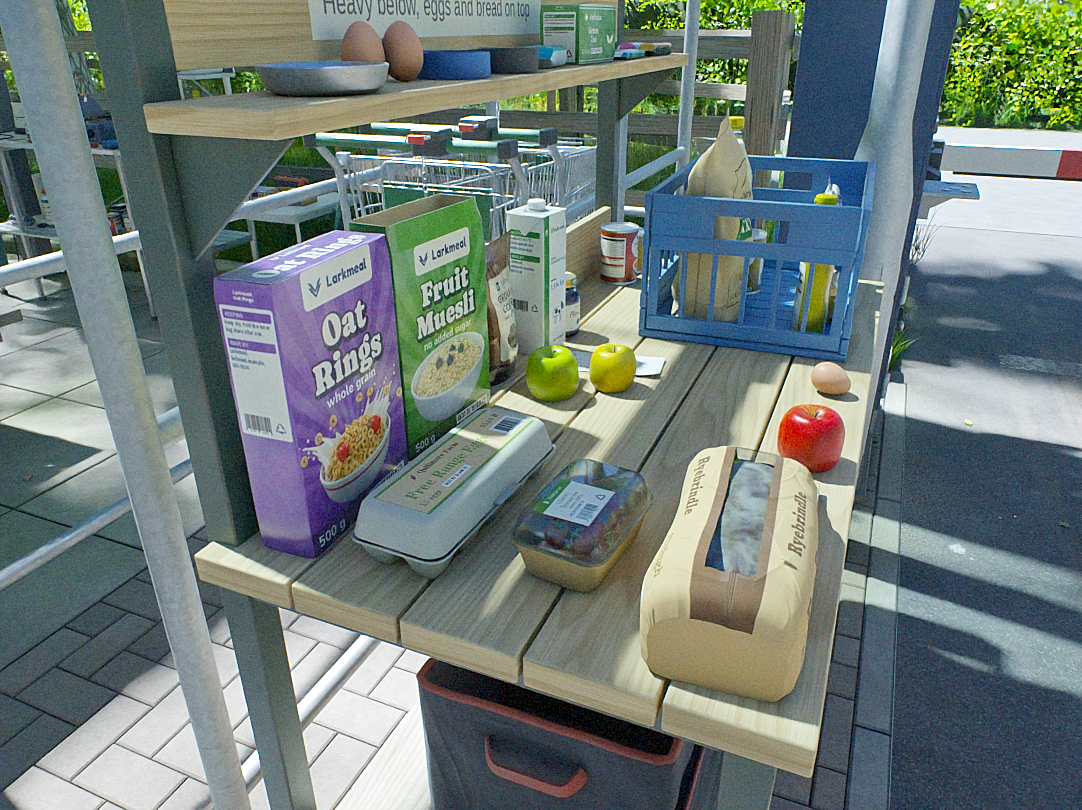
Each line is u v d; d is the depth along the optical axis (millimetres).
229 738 1105
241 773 1145
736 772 646
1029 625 1876
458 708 898
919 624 1882
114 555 2146
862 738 1583
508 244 1146
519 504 864
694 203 1203
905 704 1661
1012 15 10556
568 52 1122
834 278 1304
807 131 2018
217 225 655
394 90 711
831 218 1140
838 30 1902
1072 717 1628
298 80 634
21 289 4334
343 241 784
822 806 1447
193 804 1458
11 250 5020
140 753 1565
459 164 2069
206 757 1096
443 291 934
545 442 890
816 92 1974
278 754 924
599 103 1614
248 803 1172
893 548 2155
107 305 815
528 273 1193
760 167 1570
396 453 896
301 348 702
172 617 987
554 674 647
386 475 881
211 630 1878
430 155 1914
